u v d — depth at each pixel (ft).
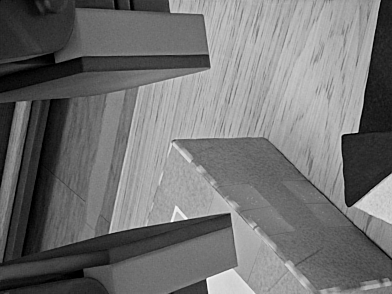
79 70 0.463
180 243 0.512
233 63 2.766
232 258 0.554
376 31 2.274
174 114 2.925
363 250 2.402
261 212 2.369
